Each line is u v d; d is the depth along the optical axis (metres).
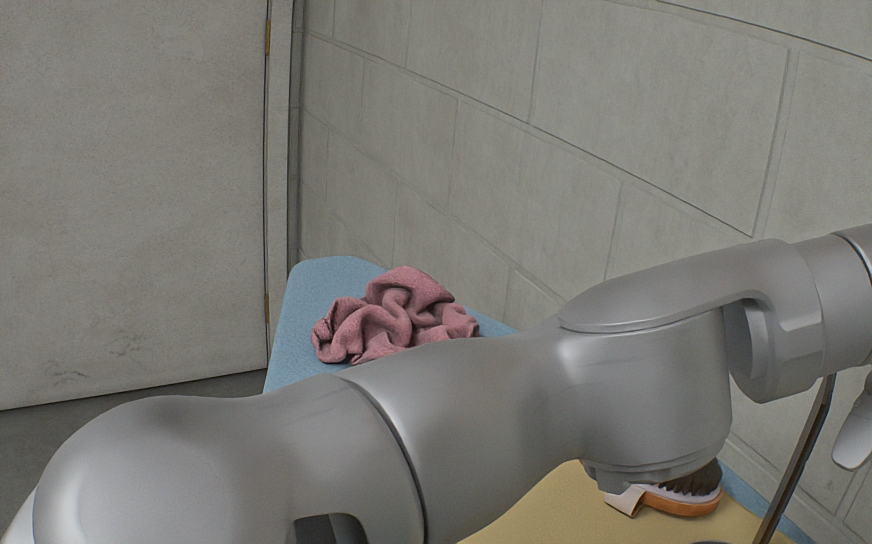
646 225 0.812
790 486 0.388
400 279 0.740
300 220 2.027
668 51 0.734
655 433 0.245
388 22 1.348
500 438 0.216
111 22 1.571
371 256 1.577
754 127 0.649
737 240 0.695
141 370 2.008
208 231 1.935
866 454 0.300
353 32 1.511
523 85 0.988
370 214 1.551
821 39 0.557
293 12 1.778
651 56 0.759
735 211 0.689
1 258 1.672
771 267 0.258
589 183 0.894
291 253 2.077
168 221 1.867
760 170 0.652
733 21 0.648
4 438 1.742
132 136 1.723
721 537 0.502
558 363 0.250
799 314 0.251
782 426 0.661
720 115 0.686
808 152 0.596
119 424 0.176
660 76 0.753
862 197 0.550
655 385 0.242
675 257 0.777
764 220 0.659
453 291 1.259
